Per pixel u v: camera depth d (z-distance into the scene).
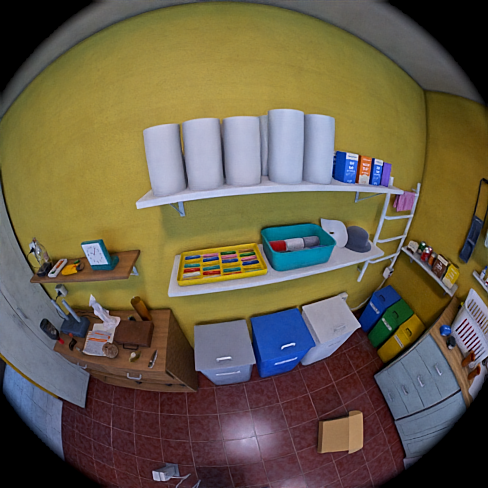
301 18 0.269
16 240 0.479
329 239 0.729
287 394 1.028
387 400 0.625
